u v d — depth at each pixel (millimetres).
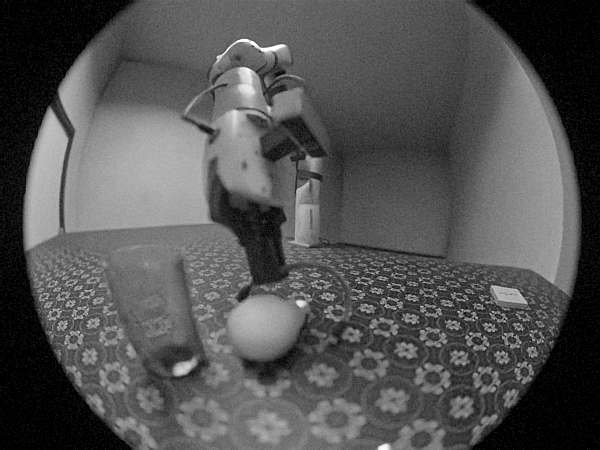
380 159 3679
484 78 398
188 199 1471
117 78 457
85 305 72
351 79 1443
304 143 148
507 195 573
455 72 738
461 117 1273
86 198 580
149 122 971
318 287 277
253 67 189
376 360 113
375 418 54
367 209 3993
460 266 332
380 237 3816
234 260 395
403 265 386
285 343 106
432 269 338
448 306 174
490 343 71
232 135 120
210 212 115
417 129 2255
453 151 2026
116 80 461
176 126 1216
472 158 1223
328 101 1974
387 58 980
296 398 79
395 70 1117
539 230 218
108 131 636
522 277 153
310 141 144
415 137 2570
